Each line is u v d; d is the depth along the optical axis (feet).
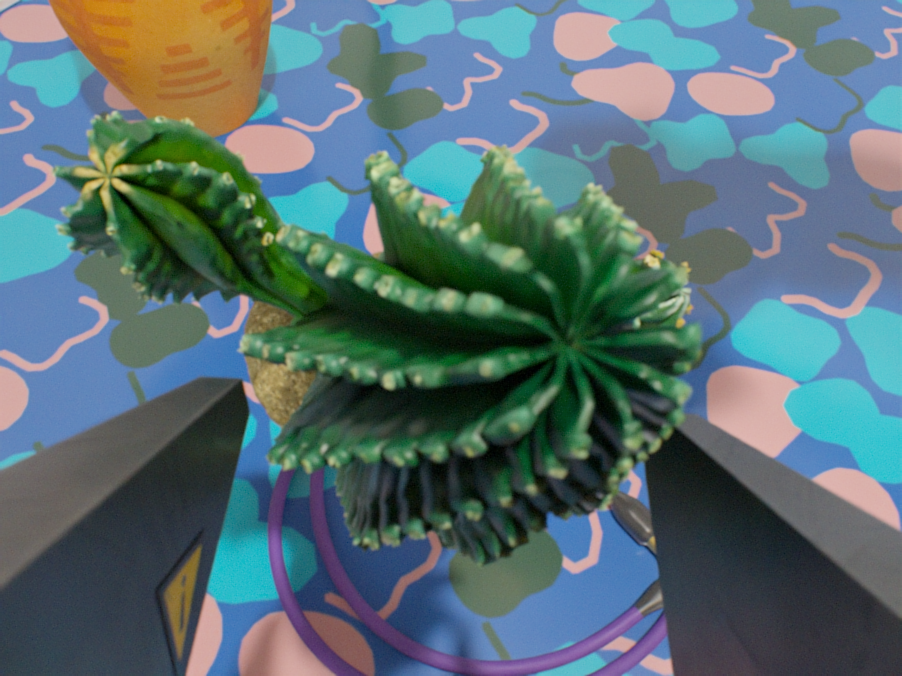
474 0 2.073
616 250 0.211
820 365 1.450
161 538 0.279
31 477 0.236
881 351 1.469
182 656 0.317
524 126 1.803
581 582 1.220
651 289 0.213
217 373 1.423
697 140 1.784
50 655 0.198
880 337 1.486
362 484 0.437
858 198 1.688
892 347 1.474
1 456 1.327
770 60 1.947
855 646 0.212
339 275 0.290
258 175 1.704
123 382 1.410
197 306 1.506
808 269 1.577
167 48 1.458
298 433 0.375
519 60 1.936
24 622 0.183
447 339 0.271
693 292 1.541
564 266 0.218
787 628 0.249
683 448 0.356
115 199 0.411
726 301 1.529
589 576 1.226
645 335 0.208
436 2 2.066
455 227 0.245
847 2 2.085
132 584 0.253
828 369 1.445
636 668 1.152
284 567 1.210
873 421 1.386
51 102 1.825
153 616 0.278
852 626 0.214
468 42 1.974
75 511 0.213
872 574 0.219
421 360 0.249
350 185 1.691
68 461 0.252
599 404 0.218
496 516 0.337
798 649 0.242
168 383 1.410
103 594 0.229
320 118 1.809
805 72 1.922
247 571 1.223
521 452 0.239
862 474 1.329
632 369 0.208
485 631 1.178
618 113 1.832
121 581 0.243
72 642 0.211
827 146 1.777
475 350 0.239
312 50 1.947
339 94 1.857
